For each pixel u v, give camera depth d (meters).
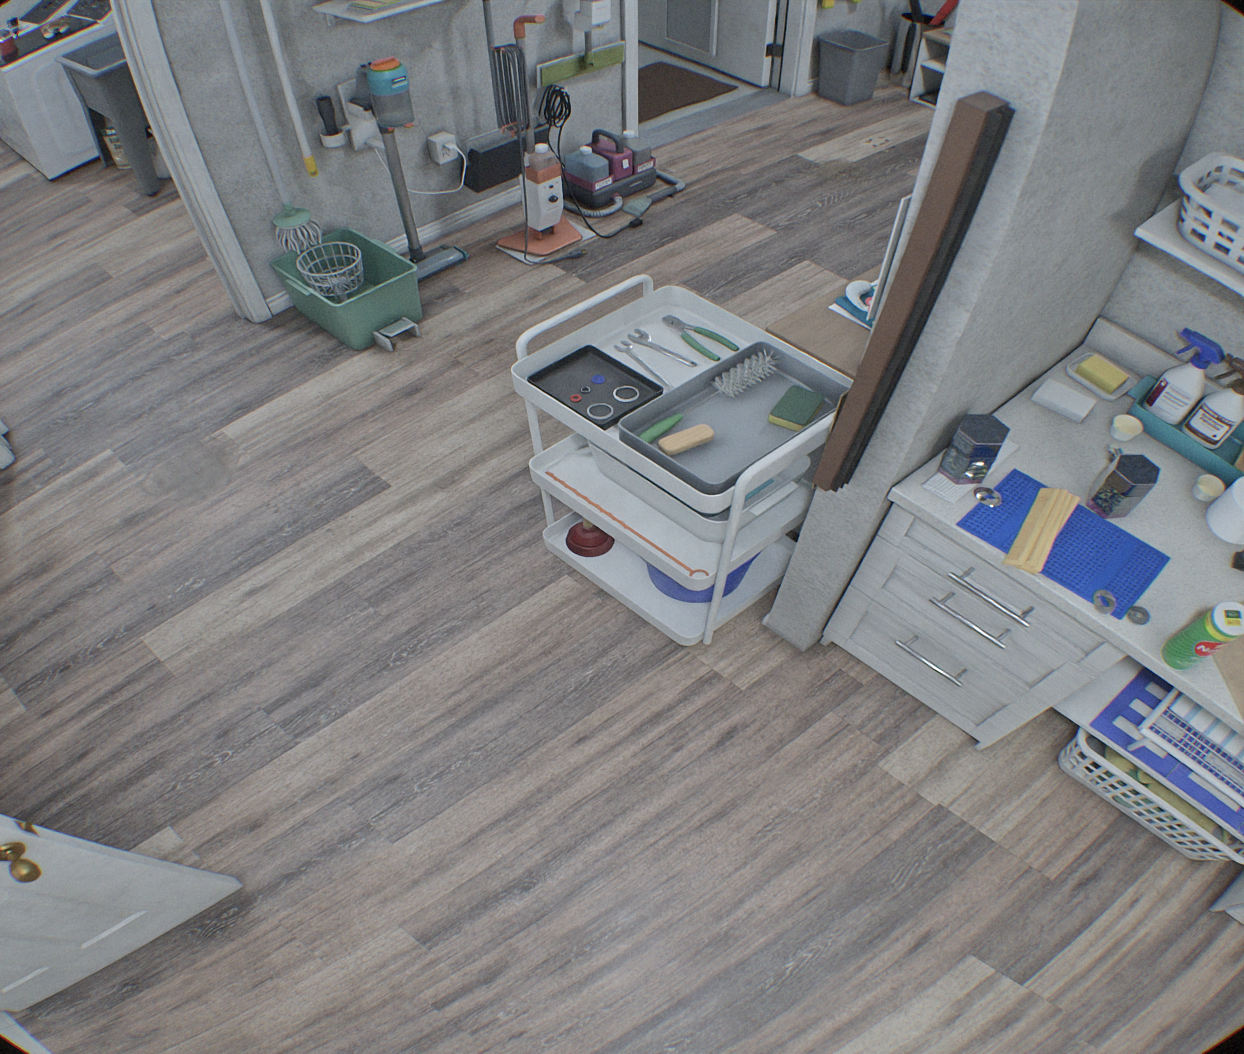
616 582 2.386
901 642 1.942
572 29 2.824
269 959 1.896
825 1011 1.828
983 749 2.202
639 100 3.874
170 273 3.240
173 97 2.114
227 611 2.436
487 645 2.382
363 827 2.104
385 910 1.984
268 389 2.884
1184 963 1.805
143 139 3.283
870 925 1.954
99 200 3.580
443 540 2.560
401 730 2.249
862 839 2.081
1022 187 0.925
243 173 2.528
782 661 2.351
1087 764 2.003
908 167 3.582
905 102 3.931
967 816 2.103
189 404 2.856
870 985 1.863
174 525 2.594
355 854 2.064
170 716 2.259
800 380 1.797
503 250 3.235
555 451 2.121
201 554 2.538
